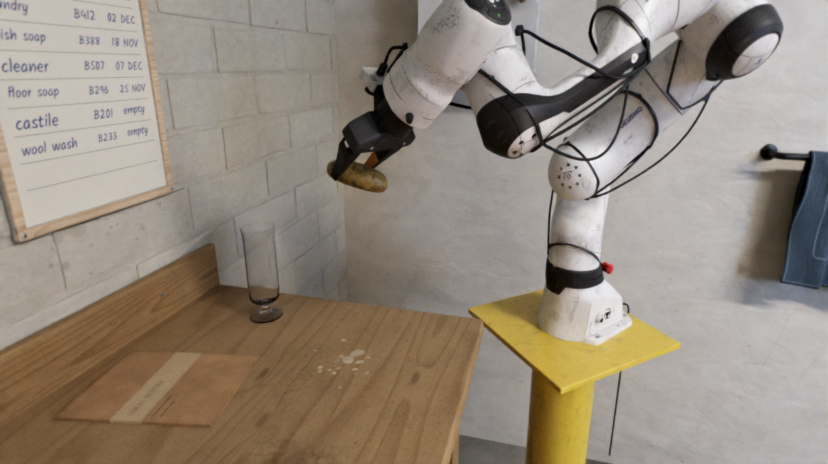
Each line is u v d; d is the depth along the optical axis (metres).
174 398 0.716
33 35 0.680
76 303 0.781
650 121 0.856
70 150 0.743
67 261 0.761
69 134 0.740
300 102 1.443
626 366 0.941
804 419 1.596
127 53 0.830
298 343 0.869
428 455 0.620
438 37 0.577
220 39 1.076
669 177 1.500
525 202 1.638
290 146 1.411
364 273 1.875
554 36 1.476
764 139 1.407
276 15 1.284
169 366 0.792
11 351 0.671
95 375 0.776
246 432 0.657
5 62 0.648
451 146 1.651
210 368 0.787
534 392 1.109
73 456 0.616
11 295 0.685
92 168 0.781
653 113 0.842
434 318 0.957
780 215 1.450
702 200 1.494
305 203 1.516
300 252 1.515
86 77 0.760
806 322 1.513
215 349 0.849
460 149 1.646
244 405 0.710
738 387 1.623
